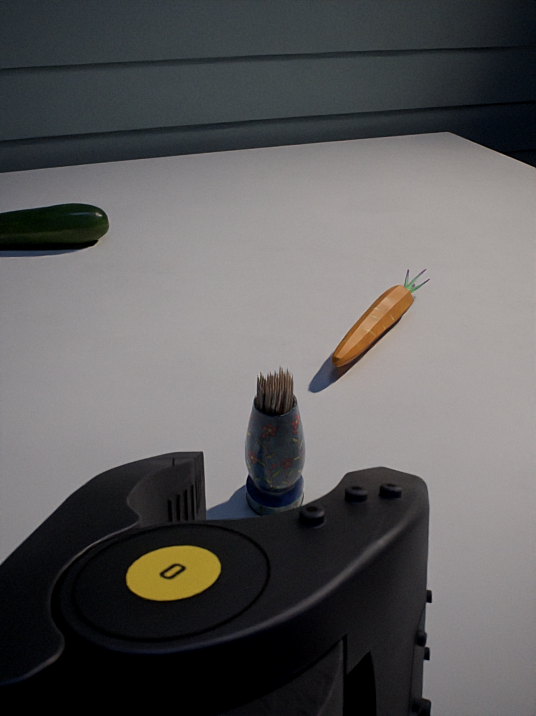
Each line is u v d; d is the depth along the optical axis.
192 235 0.651
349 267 0.576
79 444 0.359
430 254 0.603
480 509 0.312
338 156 0.940
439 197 0.760
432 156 0.938
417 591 0.123
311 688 0.082
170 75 0.911
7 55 0.819
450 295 0.524
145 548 0.103
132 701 0.075
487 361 0.434
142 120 0.939
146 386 0.410
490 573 0.278
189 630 0.078
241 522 0.113
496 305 0.508
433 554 0.288
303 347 0.452
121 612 0.083
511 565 0.282
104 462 0.345
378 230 0.661
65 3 0.804
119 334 0.470
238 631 0.078
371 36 0.971
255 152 0.965
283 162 0.910
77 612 0.083
